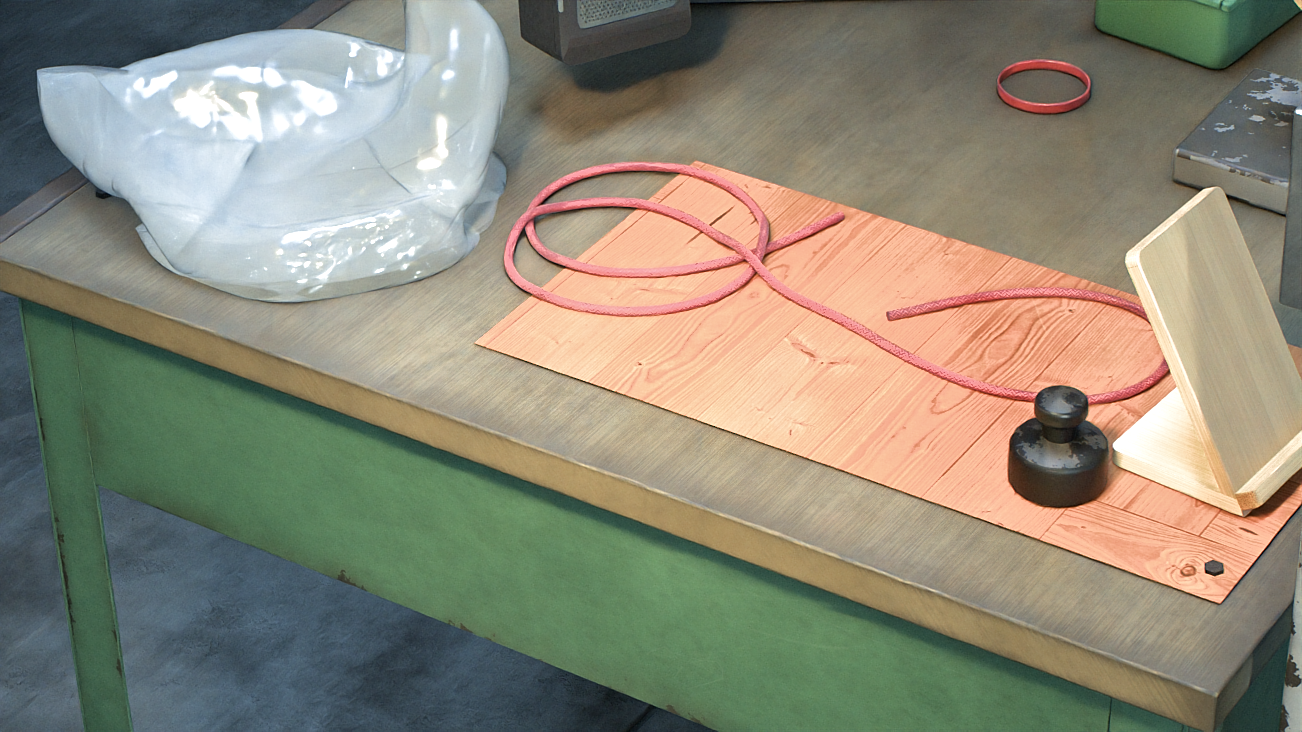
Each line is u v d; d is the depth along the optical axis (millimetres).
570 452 1655
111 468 1931
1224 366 1550
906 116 1879
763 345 1709
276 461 1832
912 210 1799
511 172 1874
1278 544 1534
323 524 1834
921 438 1630
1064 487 1565
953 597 1532
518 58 1978
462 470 1737
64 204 1900
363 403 1729
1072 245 1755
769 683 1670
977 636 1533
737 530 1601
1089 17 1950
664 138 1886
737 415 1662
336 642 2861
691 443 1650
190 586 2946
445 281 1792
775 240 1777
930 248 1764
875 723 1636
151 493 1919
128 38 3767
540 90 1944
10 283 1868
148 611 2924
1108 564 1538
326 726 2774
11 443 3152
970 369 1672
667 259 1783
